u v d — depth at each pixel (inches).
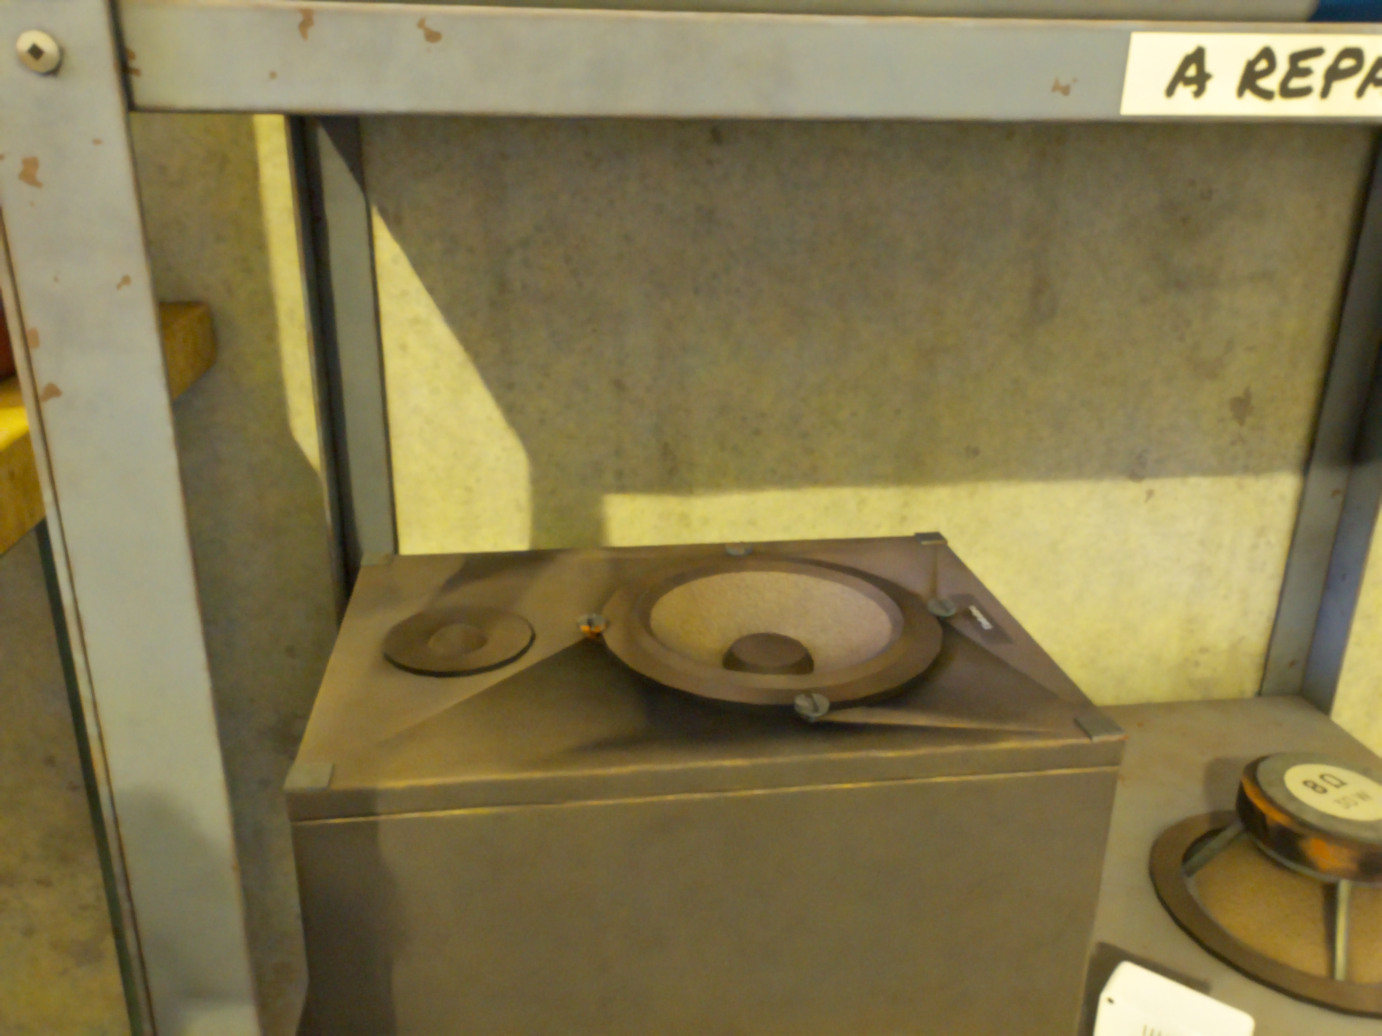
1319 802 20.58
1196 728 27.76
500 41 9.51
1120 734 16.08
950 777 15.95
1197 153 24.56
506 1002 16.21
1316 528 27.88
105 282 9.59
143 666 10.80
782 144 23.31
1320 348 26.54
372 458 24.12
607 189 23.15
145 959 11.90
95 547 10.35
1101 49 10.19
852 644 19.19
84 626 10.59
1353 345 26.32
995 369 25.63
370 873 15.18
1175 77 10.35
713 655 19.41
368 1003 15.89
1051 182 24.34
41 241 9.42
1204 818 24.07
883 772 15.74
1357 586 27.38
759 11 11.57
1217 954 20.37
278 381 23.58
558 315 23.89
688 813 15.54
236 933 11.95
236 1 9.18
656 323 24.23
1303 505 27.61
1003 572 27.45
